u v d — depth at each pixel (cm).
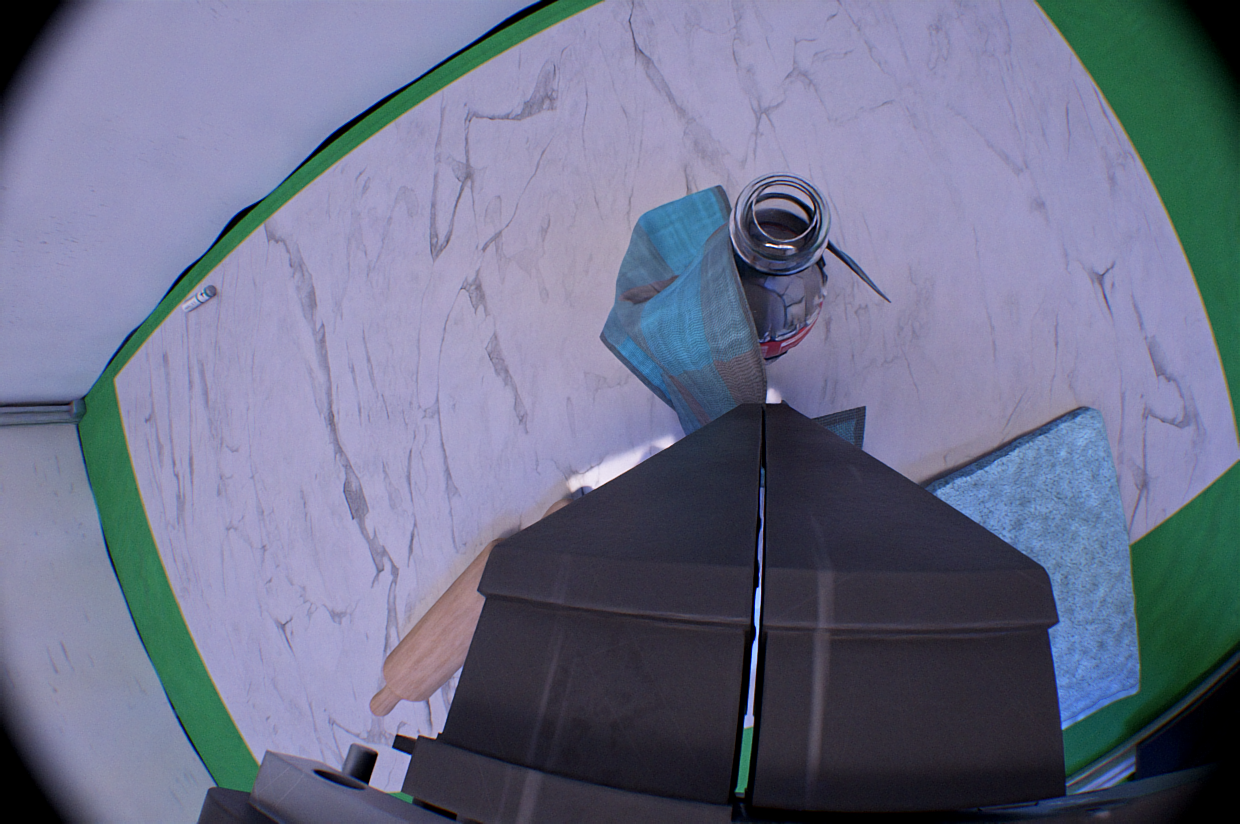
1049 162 23.4
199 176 28.3
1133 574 23.0
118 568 41.2
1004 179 24.1
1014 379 24.6
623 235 28.6
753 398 13.3
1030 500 23.1
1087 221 23.1
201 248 35.3
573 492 29.6
